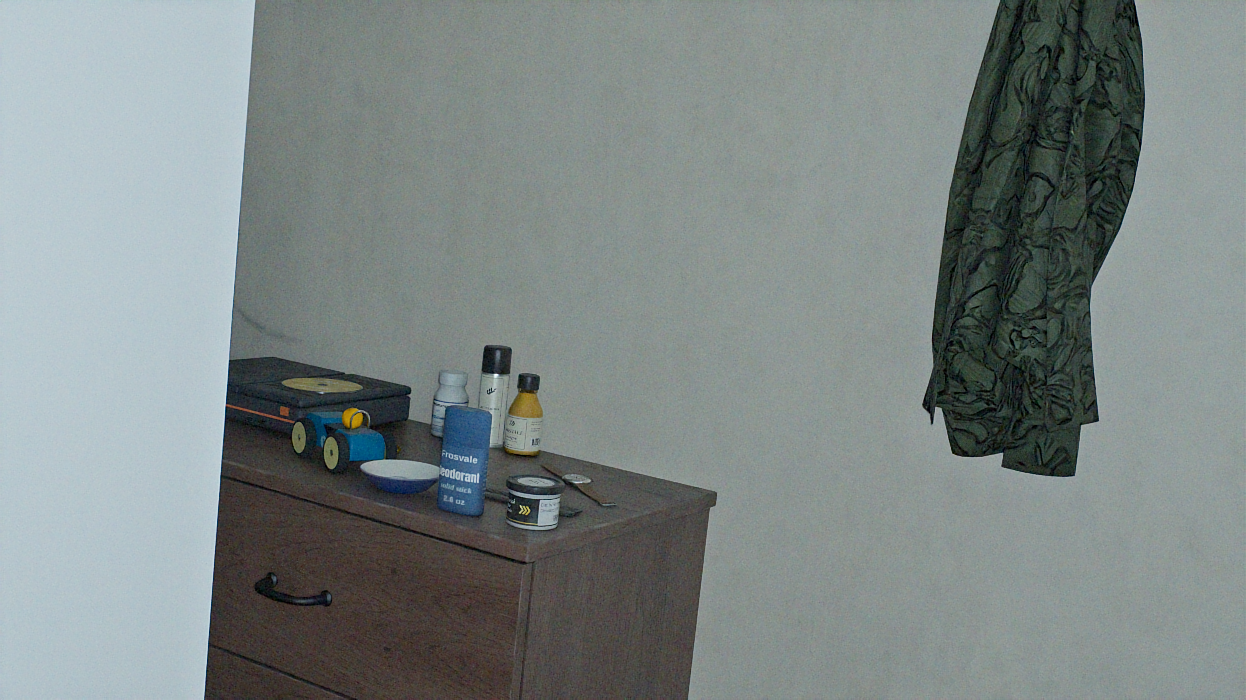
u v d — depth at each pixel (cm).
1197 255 165.7
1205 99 164.5
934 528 184.2
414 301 228.9
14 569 77.3
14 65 72.8
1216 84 163.8
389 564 171.8
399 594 171.2
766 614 197.7
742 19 195.5
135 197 80.3
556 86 212.4
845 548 190.9
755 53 194.7
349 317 236.5
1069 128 159.7
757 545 197.9
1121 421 171.1
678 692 198.6
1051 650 176.8
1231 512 165.0
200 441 87.1
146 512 84.4
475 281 222.1
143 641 85.7
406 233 229.1
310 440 189.1
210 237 85.3
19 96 73.3
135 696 85.9
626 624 183.0
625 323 207.8
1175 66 166.0
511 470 196.7
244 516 184.8
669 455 204.8
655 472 206.2
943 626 184.1
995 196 161.9
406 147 228.3
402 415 219.3
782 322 194.4
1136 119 166.2
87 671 82.5
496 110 218.5
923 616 185.5
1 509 76.1
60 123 75.5
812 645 194.2
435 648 168.6
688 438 203.0
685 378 202.9
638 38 204.5
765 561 197.4
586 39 209.2
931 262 182.8
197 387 86.2
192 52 82.1
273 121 243.7
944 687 184.4
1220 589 166.0
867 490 188.9
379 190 231.7
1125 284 170.1
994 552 180.1
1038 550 177.1
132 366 81.9
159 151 81.2
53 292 76.7
